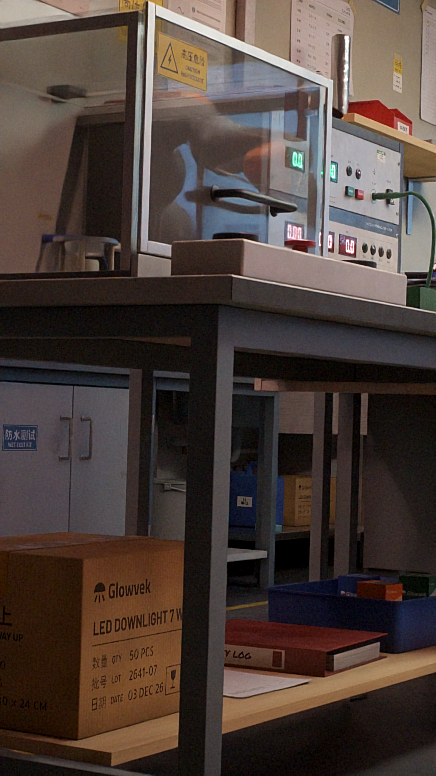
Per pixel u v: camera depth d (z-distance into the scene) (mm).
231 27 3261
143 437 3033
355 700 3624
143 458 3034
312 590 3284
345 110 3462
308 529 6425
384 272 2254
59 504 4787
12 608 2152
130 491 3031
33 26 2081
